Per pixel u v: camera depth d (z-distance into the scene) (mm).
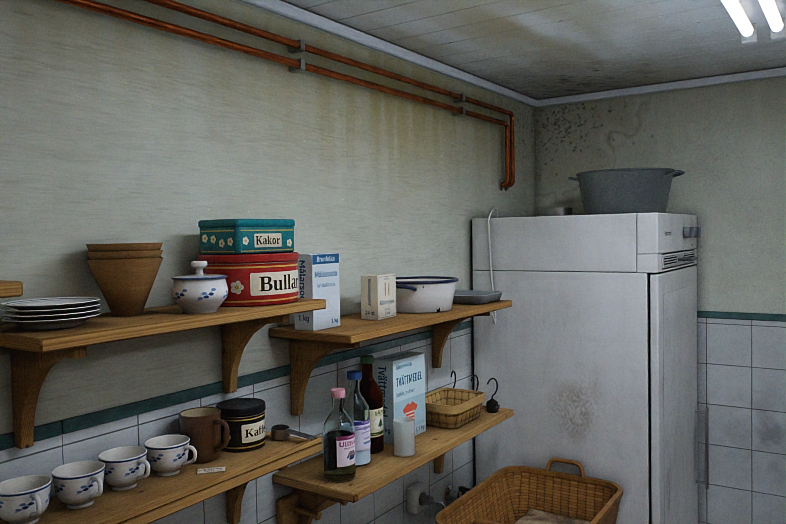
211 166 1448
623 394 2123
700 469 2580
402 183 2053
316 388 1731
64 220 1181
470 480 2420
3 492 1067
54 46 1165
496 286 2348
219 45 1423
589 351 2177
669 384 2174
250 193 1541
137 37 1299
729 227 2491
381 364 1818
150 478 1241
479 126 2466
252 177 1546
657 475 2078
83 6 1172
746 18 1584
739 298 2483
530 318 2283
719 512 2549
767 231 2424
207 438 1319
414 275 2110
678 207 2585
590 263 2163
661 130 2608
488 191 2528
